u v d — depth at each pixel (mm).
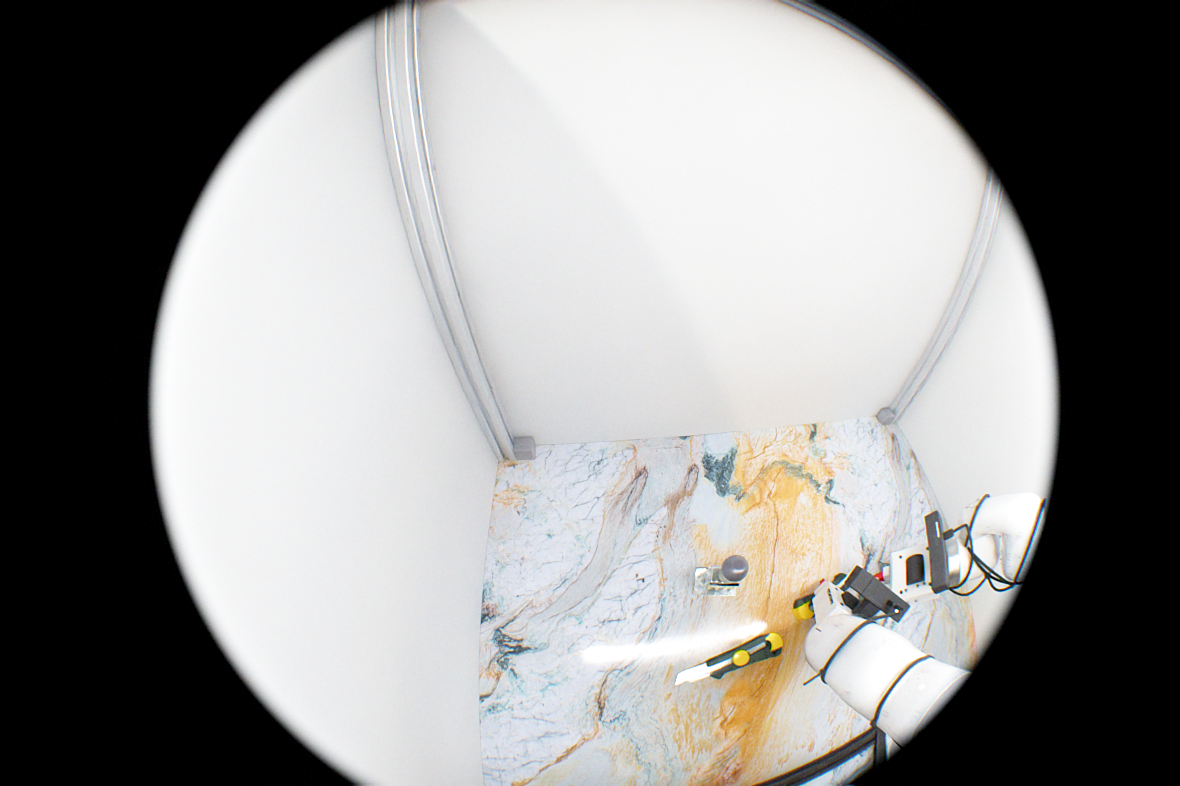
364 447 232
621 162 288
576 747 266
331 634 130
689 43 167
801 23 104
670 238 361
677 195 318
